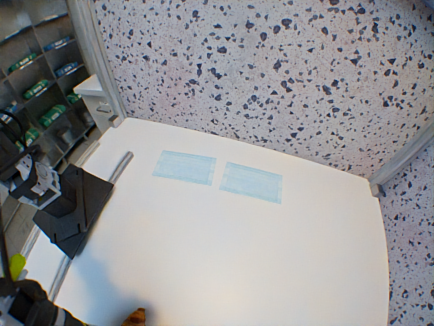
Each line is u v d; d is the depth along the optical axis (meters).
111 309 0.217
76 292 0.219
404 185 0.301
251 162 0.478
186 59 0.354
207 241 0.336
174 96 0.459
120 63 0.398
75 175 0.370
